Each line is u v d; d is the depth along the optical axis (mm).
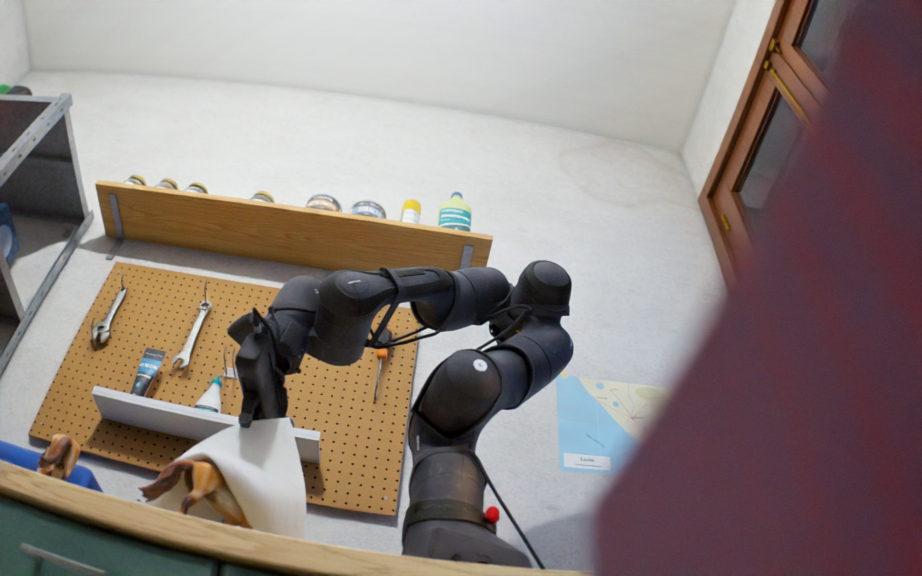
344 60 2568
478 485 962
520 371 1133
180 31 2476
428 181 2306
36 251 1772
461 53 2529
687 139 2706
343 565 720
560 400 1706
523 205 2290
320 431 1504
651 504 136
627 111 2654
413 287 1148
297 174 2228
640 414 1708
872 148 76
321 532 1342
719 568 100
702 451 117
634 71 2529
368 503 1390
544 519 1448
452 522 888
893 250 70
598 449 1609
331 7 2412
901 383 65
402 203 2196
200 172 2163
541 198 2338
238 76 2623
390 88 2649
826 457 78
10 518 664
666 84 2554
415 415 1060
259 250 1881
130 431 1398
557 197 2358
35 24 2410
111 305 1631
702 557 107
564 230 2226
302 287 1155
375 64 2577
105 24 2437
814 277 89
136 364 1537
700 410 122
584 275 2076
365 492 1409
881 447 67
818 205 90
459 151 2475
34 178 1774
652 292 2070
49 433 1338
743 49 2195
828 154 88
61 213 1867
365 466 1457
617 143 2720
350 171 2283
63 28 2436
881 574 60
